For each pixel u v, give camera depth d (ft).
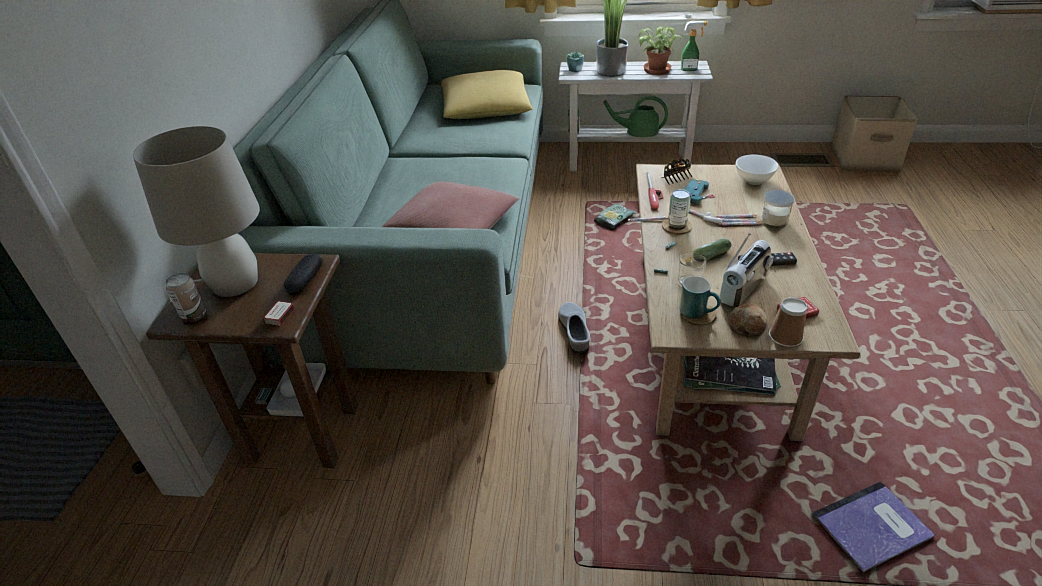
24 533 6.409
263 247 6.581
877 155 10.922
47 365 8.134
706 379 6.889
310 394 6.206
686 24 10.178
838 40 10.921
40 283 5.006
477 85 10.022
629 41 11.222
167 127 6.006
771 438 6.899
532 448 6.946
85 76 5.023
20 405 7.697
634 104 11.897
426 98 10.647
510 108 9.829
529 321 8.510
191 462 6.432
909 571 5.742
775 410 7.187
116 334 5.366
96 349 5.413
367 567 5.992
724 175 8.345
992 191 10.461
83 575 6.045
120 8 5.377
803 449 6.776
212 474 6.773
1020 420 6.946
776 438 6.896
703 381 6.886
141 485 6.787
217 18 6.762
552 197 10.874
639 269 9.242
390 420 7.322
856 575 5.737
